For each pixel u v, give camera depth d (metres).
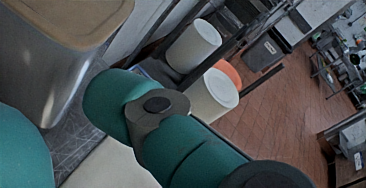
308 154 2.685
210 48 1.464
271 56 2.630
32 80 0.142
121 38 1.143
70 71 0.134
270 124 2.450
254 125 2.242
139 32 1.288
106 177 0.261
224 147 0.055
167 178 0.054
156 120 0.064
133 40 1.333
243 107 2.289
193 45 1.460
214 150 0.053
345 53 4.089
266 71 3.137
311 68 5.059
